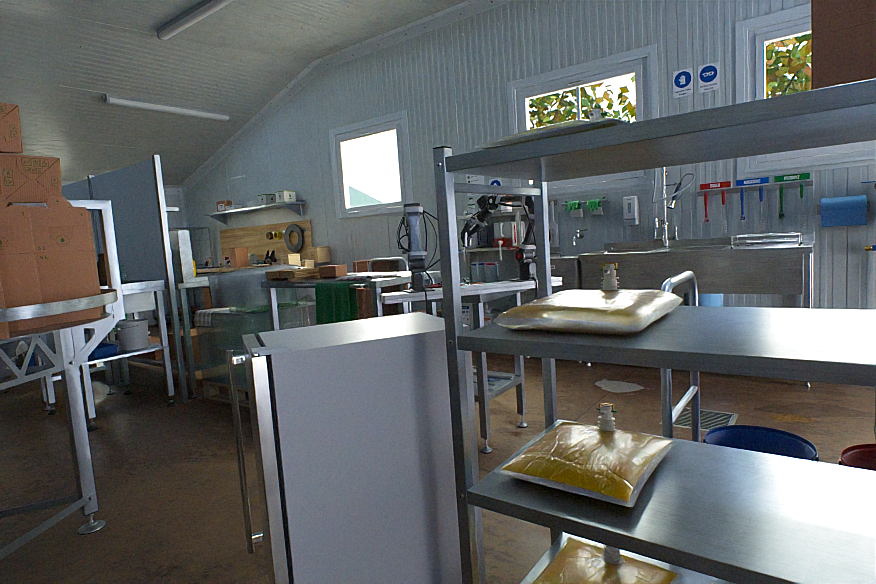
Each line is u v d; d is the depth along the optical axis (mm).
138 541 2074
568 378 3907
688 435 2724
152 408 3882
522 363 2971
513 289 2649
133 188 4065
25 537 1886
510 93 4979
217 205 7738
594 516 1025
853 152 3553
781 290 3361
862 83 689
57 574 1891
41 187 1873
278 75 6453
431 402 1451
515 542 1891
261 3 4649
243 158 7615
